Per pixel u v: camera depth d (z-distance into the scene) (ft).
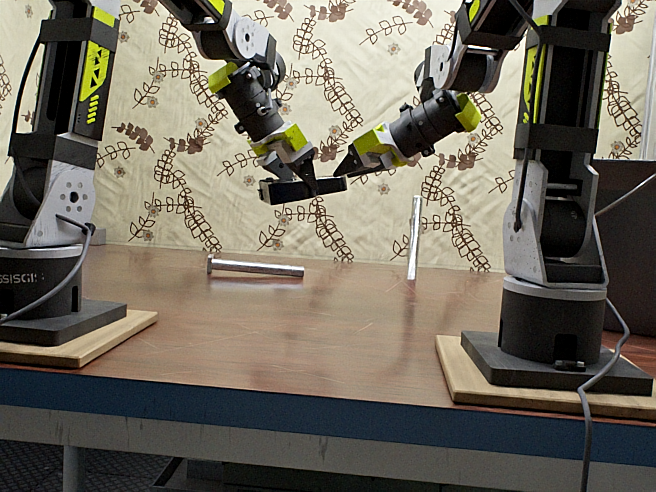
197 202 4.776
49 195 2.078
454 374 1.912
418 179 4.614
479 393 1.761
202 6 2.667
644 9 4.366
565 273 1.930
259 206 4.737
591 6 1.915
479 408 1.741
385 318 2.817
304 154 2.980
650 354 2.465
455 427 1.735
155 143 4.761
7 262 2.027
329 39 4.574
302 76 4.616
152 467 7.798
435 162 4.591
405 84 4.557
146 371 1.879
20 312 1.897
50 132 2.278
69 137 2.143
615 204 2.656
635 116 4.439
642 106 4.429
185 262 4.142
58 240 2.128
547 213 1.985
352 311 2.924
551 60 1.950
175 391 1.796
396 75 4.556
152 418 1.812
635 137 4.453
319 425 1.768
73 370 1.846
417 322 2.777
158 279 3.446
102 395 1.817
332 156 4.653
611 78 4.429
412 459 1.788
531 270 1.957
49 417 1.873
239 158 4.715
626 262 2.764
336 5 4.546
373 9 4.526
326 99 4.617
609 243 2.786
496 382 1.831
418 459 1.786
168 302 2.869
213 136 4.717
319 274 3.986
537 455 1.724
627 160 2.646
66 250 2.108
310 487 5.191
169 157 4.762
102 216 4.852
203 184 4.758
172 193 4.786
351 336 2.454
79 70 2.163
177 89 4.706
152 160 4.775
